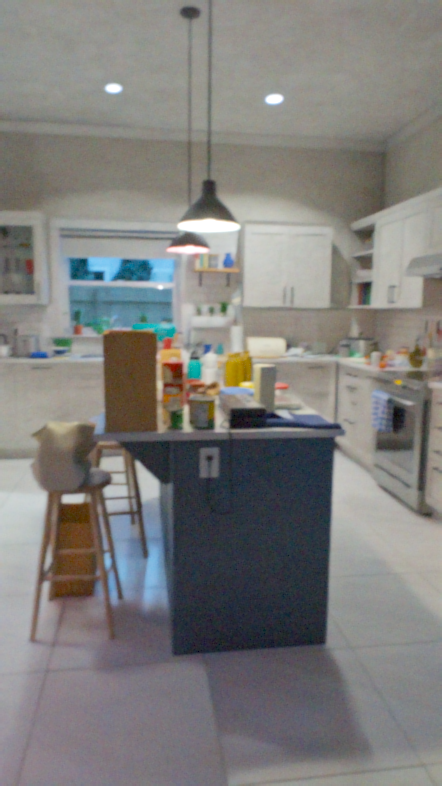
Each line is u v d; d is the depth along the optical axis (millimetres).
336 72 3997
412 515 3793
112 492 4192
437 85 4203
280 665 2170
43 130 5182
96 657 2205
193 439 2065
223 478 2136
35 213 4980
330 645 2304
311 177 5618
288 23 3325
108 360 1993
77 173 5302
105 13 3237
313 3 3105
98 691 2011
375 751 1751
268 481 2164
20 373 4923
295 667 2159
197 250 3531
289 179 5590
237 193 5540
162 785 1616
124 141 5317
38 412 5005
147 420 2054
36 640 2314
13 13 3250
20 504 3915
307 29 3393
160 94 4446
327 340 5904
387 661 2203
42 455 2197
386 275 4949
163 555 3129
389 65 3873
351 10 3173
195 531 2153
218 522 2160
